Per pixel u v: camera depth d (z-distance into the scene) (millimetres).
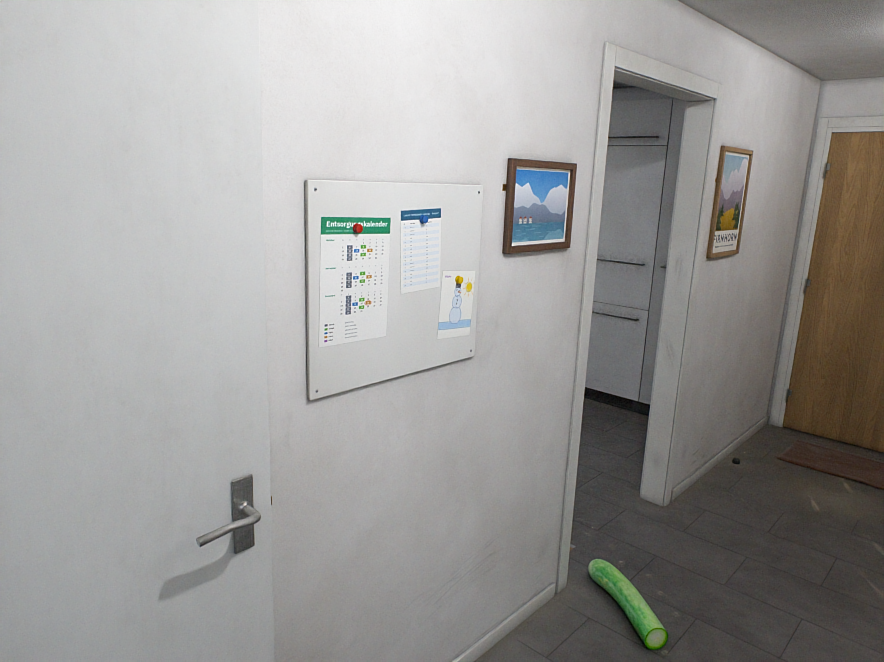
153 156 968
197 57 990
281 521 1502
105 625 1046
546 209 2063
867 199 4033
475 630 2223
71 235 905
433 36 1579
